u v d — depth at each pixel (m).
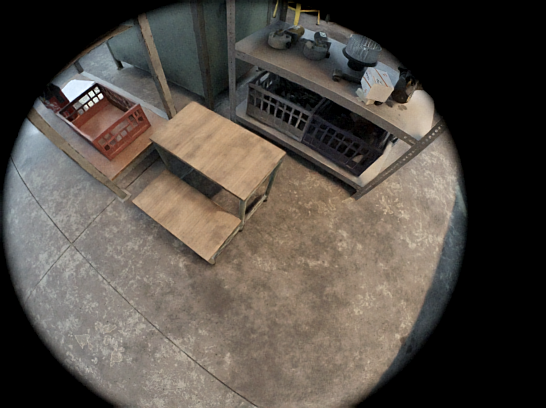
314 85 0.741
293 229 1.068
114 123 0.879
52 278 0.979
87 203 1.129
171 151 0.715
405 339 0.863
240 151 0.712
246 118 1.177
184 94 1.422
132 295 0.958
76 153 0.730
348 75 0.719
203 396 0.805
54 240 1.053
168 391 0.810
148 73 1.526
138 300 0.950
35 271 0.990
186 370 0.845
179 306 0.942
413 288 0.950
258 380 0.829
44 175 1.204
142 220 1.091
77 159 0.749
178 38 0.946
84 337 0.883
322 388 0.807
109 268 1.002
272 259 1.015
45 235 1.063
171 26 0.892
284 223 1.080
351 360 0.846
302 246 1.037
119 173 0.990
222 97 1.404
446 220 1.077
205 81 1.121
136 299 0.952
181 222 0.854
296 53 0.802
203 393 0.809
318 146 1.049
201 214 0.866
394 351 0.847
